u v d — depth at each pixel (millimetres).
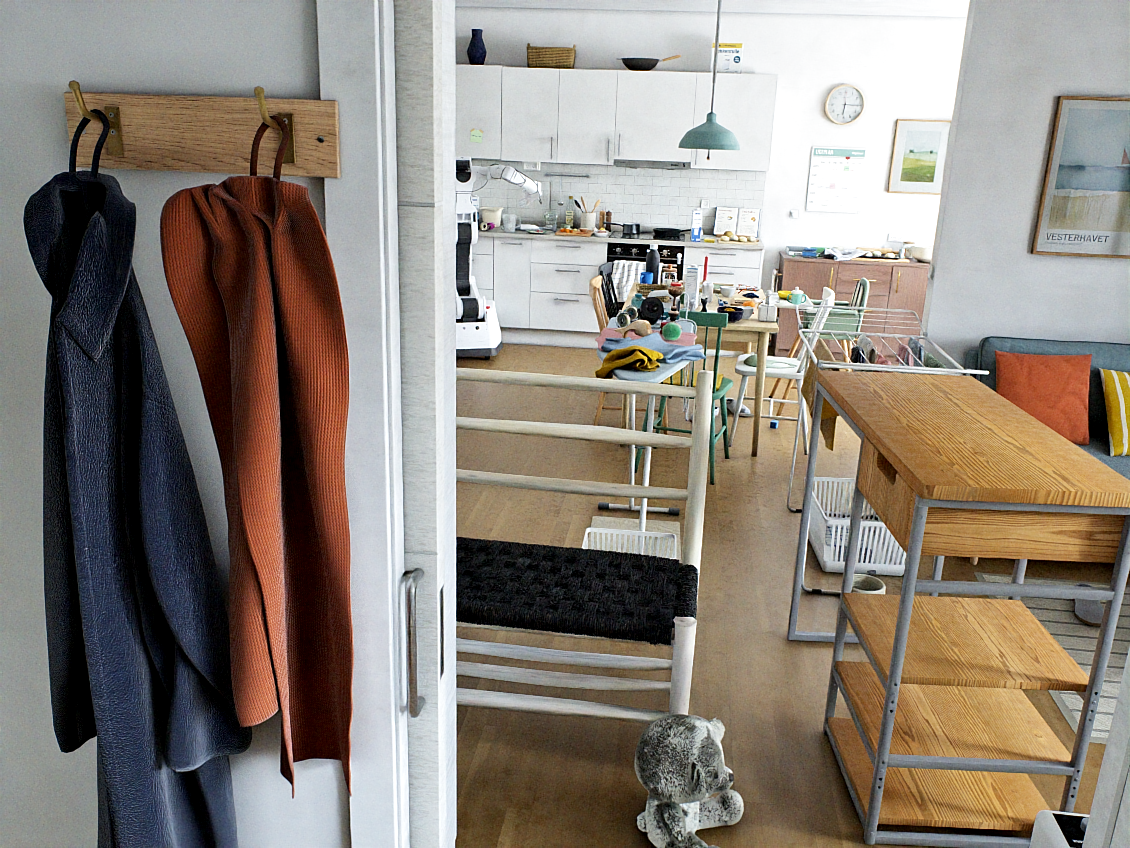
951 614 2603
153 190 1141
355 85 1062
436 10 1091
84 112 1046
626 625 2529
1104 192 4326
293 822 1394
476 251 7545
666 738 2282
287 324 1059
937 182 7485
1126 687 1277
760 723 2894
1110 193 4324
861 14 7188
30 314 1209
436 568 1286
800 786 2621
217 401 1125
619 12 7436
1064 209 4369
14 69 1119
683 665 2523
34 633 1354
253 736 1358
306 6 1056
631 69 7331
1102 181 4314
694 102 7249
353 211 1104
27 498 1290
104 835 1254
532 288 7575
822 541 3924
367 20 1040
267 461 1089
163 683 1222
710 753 2279
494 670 2797
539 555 2917
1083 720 2296
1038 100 4268
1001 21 4195
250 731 1298
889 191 7540
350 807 1356
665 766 2252
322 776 1363
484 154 7562
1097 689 2264
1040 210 4372
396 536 1237
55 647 1165
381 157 1090
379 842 1368
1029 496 2110
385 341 1153
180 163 1108
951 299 4567
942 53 7230
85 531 1106
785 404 6321
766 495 4720
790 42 7343
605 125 7381
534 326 7664
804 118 7489
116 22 1088
